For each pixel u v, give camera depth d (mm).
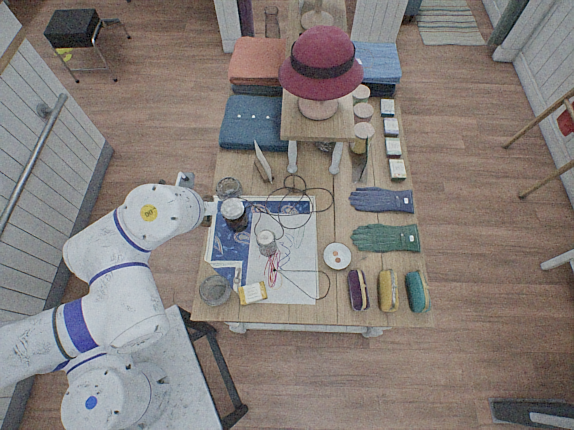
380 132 1361
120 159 2242
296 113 1072
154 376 981
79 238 546
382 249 1111
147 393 897
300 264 1094
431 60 2740
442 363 1668
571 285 1860
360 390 1610
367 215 1182
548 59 2354
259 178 1251
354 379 1632
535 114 2460
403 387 1617
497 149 2310
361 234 1139
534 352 1694
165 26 2925
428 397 1597
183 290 1831
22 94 1496
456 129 2391
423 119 2433
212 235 1141
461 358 1679
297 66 882
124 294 498
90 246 534
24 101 1511
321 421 1548
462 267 1906
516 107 2501
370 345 1706
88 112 2441
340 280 1071
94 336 480
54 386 1603
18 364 439
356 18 2468
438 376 1640
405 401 1589
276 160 1291
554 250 1959
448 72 2674
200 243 1962
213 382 1621
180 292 1826
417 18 2999
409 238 1123
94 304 488
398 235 1130
